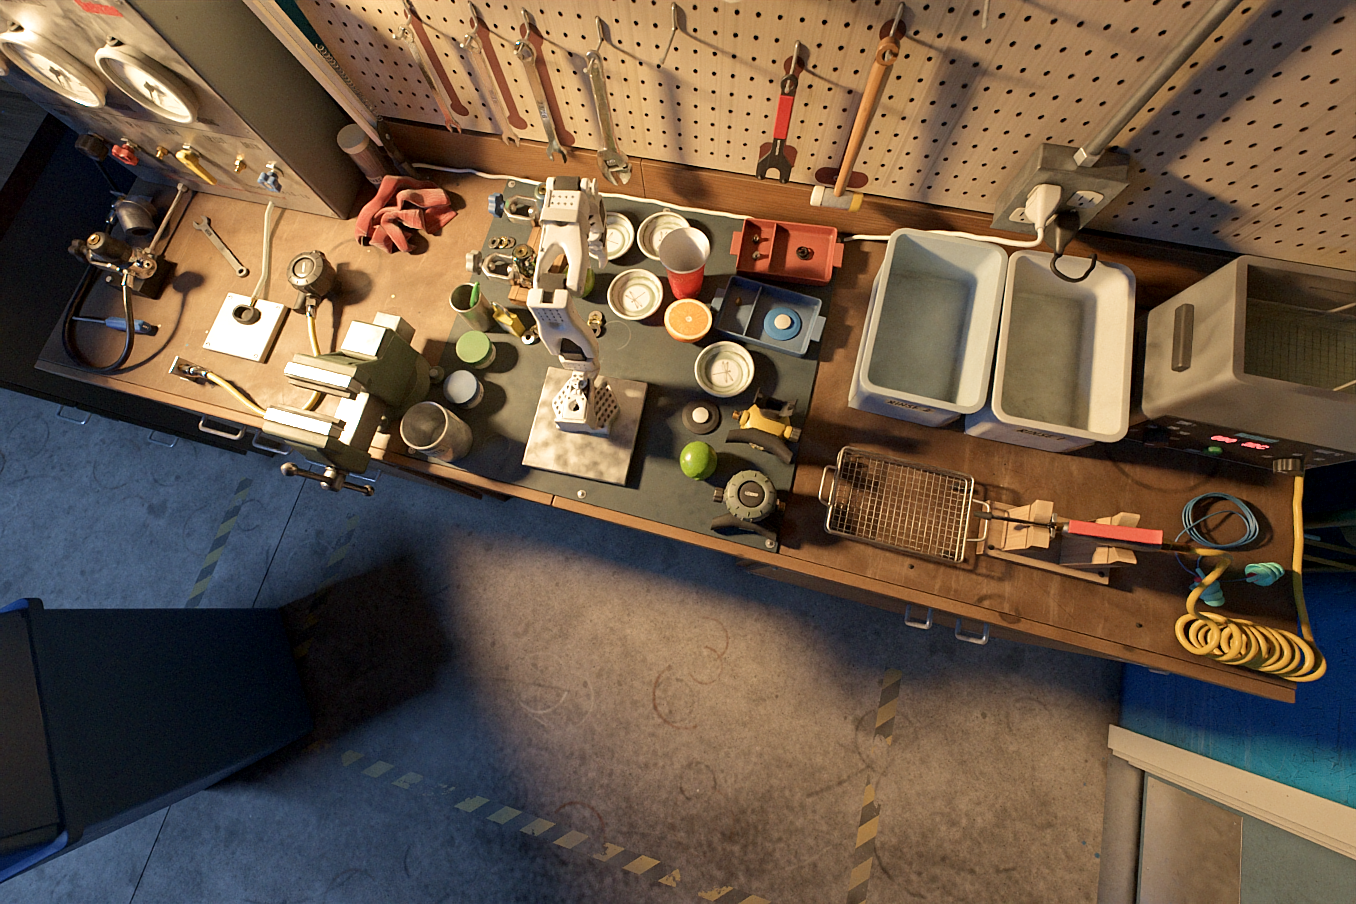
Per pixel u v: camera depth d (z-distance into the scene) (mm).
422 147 952
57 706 1030
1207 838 1217
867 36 573
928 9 533
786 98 636
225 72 718
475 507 1763
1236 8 470
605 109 712
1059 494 752
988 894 1390
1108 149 622
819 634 1576
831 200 750
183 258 988
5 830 899
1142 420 686
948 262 783
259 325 924
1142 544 596
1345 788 941
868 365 713
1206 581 624
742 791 1497
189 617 1408
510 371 871
